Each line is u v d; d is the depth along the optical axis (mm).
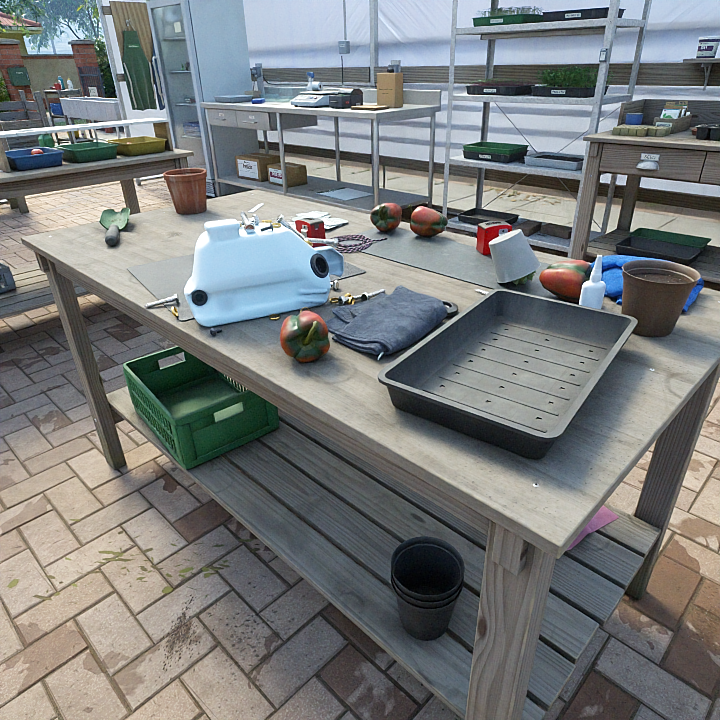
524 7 3156
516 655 672
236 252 920
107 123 2593
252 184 4936
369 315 913
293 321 820
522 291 1070
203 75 5001
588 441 656
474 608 1081
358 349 865
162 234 1498
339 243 1363
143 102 5947
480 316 912
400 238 1404
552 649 1025
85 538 1596
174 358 2560
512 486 590
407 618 1001
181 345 1086
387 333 859
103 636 1321
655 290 844
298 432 1633
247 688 1202
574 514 552
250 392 1498
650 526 1257
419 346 774
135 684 1216
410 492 1374
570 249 3241
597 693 1177
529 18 3059
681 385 761
